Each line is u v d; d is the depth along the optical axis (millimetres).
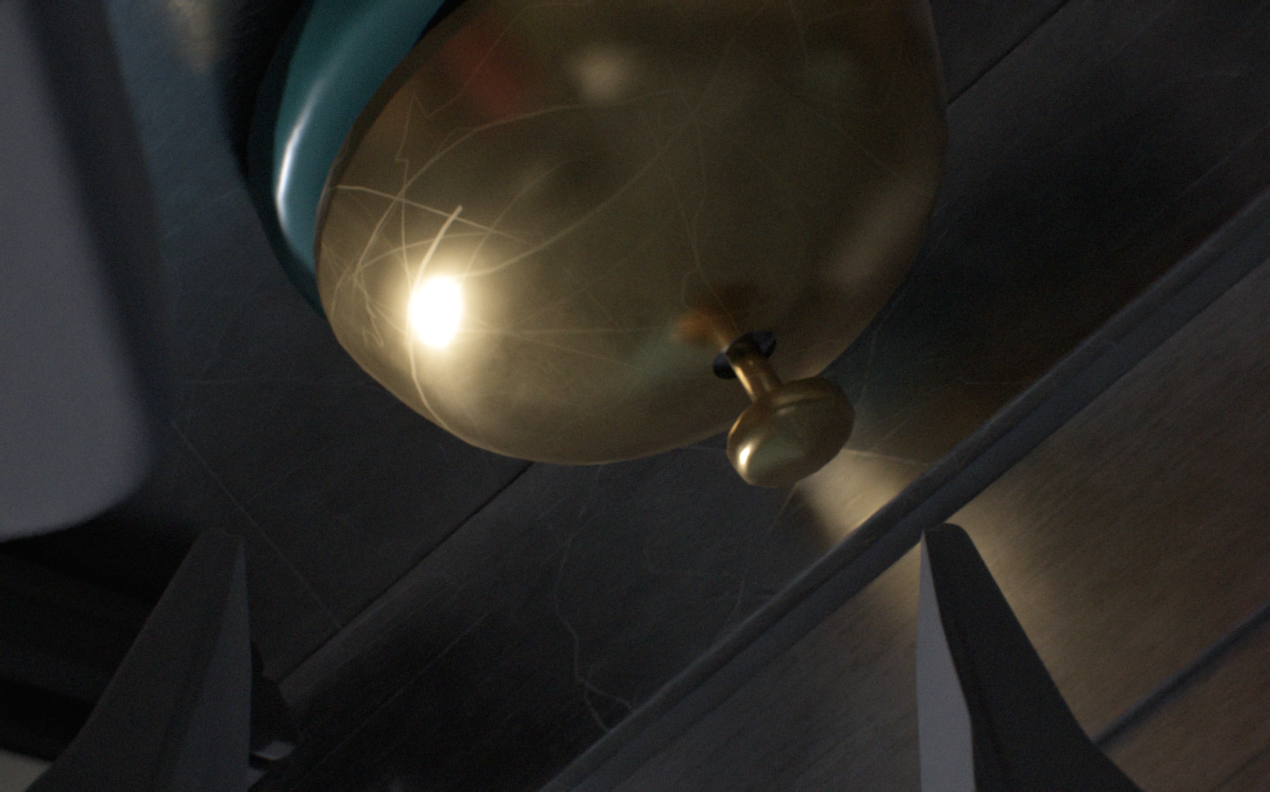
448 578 444
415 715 441
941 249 415
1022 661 200
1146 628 394
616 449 365
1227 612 388
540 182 331
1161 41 406
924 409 410
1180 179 399
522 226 333
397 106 336
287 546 431
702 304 341
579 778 428
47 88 79
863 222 349
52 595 403
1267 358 395
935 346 412
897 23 349
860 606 416
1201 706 390
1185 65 403
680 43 331
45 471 88
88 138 81
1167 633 392
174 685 197
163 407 88
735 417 364
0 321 84
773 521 418
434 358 348
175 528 416
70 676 394
